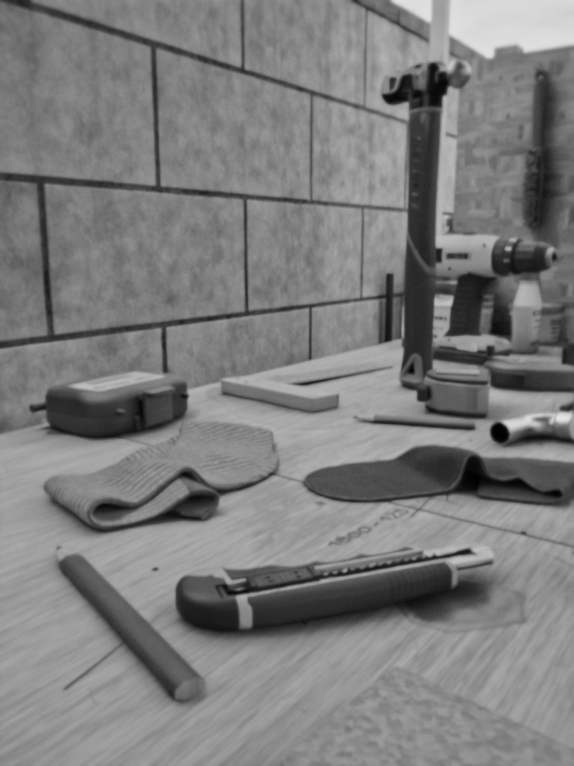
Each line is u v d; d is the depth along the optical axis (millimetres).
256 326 1396
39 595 351
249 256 1353
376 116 1684
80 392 638
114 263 1088
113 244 1082
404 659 297
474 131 1332
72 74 990
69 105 992
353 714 221
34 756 241
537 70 1209
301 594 319
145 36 1088
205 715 261
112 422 631
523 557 393
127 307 1120
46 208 980
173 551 402
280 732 252
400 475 522
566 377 830
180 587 326
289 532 428
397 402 781
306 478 518
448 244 1035
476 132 1330
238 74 1269
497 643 308
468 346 1025
